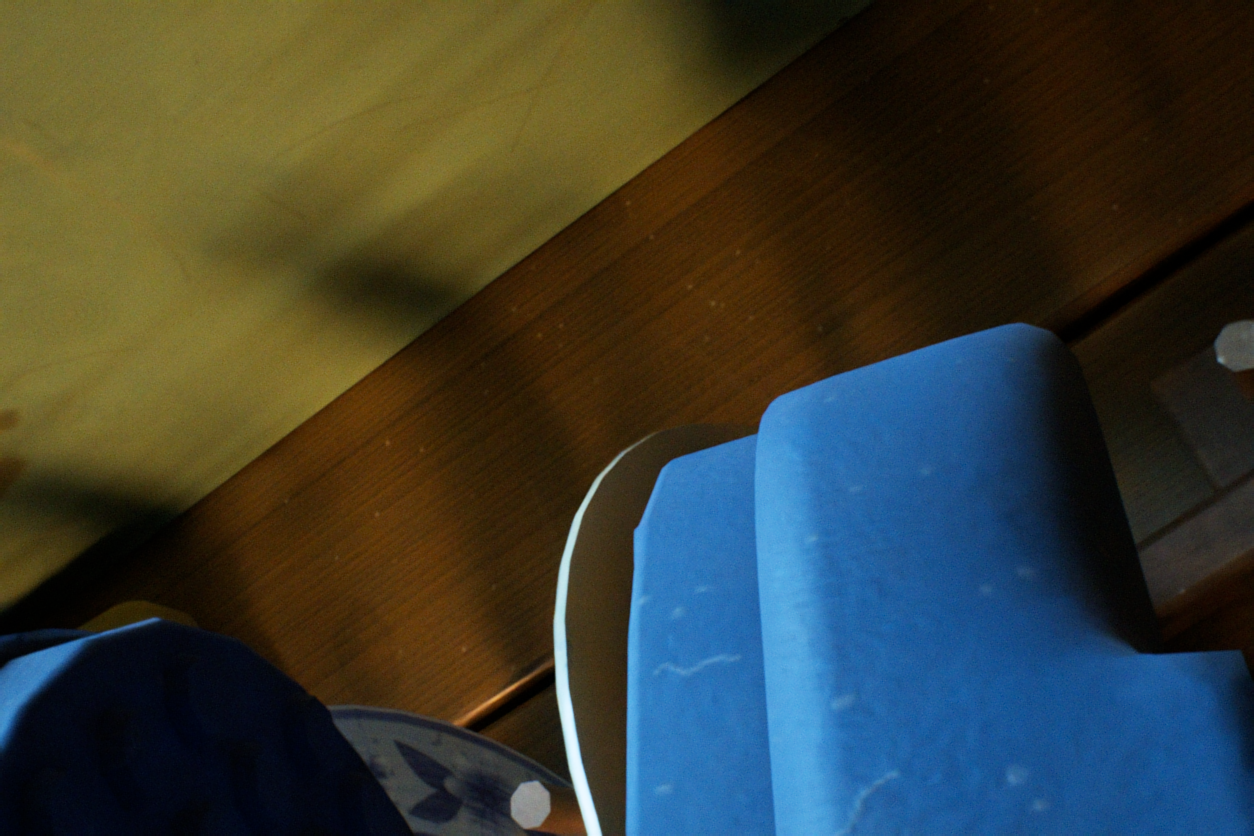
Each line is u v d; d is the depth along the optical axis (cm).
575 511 50.2
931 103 48.3
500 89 46.6
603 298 51.5
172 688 5.7
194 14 40.5
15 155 41.6
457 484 52.2
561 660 26.6
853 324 47.7
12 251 44.2
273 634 53.9
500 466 51.7
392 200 48.5
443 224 50.2
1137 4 46.2
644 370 50.3
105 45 40.1
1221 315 43.2
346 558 53.4
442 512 52.2
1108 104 45.9
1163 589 39.2
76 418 50.5
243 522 55.5
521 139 48.6
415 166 47.7
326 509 54.2
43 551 55.1
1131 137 45.4
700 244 50.5
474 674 50.4
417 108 46.0
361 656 52.3
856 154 48.9
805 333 48.3
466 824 38.9
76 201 43.7
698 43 48.2
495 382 52.5
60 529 54.4
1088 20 46.7
